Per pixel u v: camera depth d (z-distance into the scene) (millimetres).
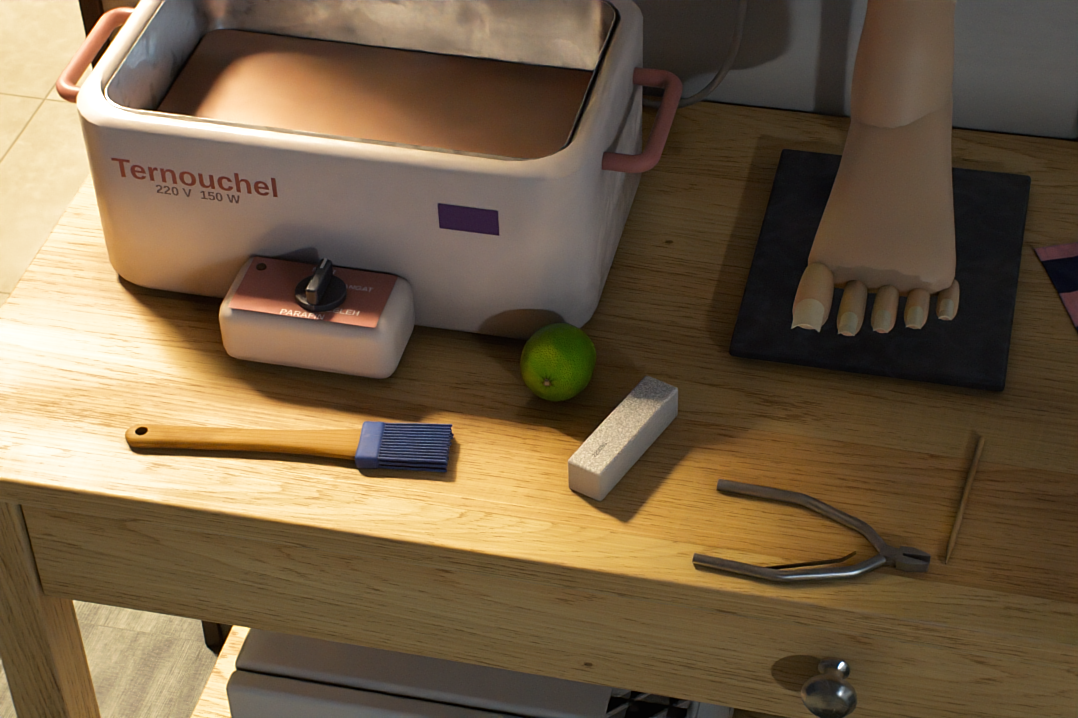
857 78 1377
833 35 1627
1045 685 1327
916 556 1314
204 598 1459
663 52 1671
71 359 1473
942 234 1334
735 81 1673
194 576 1447
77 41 3132
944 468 1377
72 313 1509
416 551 1344
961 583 1304
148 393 1446
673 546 1331
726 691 1399
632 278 1525
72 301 1519
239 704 1647
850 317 1304
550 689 1624
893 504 1354
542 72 1567
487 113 1531
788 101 1674
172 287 1511
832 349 1446
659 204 1588
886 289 1325
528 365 1404
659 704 1611
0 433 1421
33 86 3049
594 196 1422
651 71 1501
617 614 1375
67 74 1512
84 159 2920
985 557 1319
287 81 1565
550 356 1398
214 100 1549
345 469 1388
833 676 1334
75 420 1428
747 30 1641
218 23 1615
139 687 2236
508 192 1387
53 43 3129
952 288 1327
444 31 1577
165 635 2287
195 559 1435
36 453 1406
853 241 1332
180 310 1510
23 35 3145
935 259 1325
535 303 1445
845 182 1356
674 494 1364
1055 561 1316
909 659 1340
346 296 1435
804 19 1624
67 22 3169
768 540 1333
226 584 1445
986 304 1476
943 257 1327
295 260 1468
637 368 1454
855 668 1357
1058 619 1281
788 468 1380
